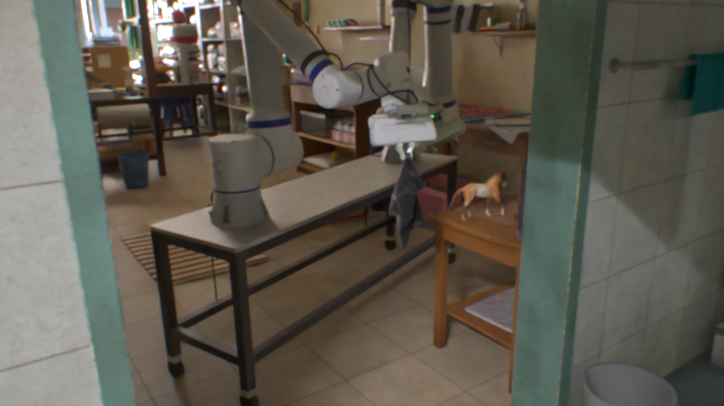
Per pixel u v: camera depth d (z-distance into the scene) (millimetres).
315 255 2623
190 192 4566
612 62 1390
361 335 2314
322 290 2736
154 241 1893
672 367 2018
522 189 1776
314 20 5312
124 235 3575
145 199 4388
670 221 1759
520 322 1666
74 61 724
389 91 1616
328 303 2142
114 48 5537
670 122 1622
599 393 1636
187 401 1911
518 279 1790
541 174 1508
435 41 2446
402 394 1926
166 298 1942
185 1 7056
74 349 813
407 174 1660
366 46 4703
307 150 5200
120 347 843
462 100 3891
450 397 1904
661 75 1538
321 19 5208
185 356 2185
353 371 2064
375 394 1928
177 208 4134
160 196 4465
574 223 1450
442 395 1916
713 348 2060
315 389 1963
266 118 1931
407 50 2375
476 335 2296
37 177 737
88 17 8046
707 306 2072
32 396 795
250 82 1938
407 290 2717
